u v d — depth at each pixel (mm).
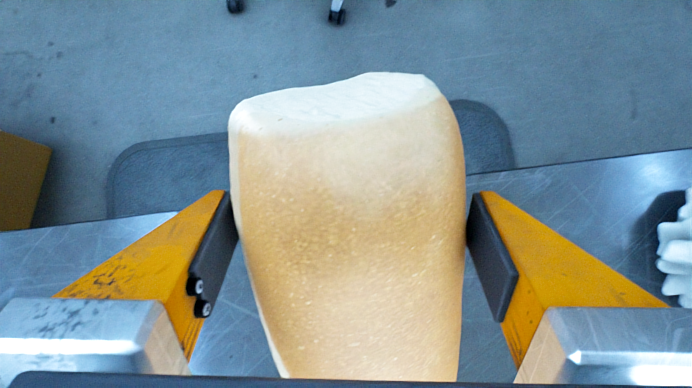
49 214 1456
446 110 92
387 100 89
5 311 71
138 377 56
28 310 71
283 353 108
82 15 1574
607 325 65
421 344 103
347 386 54
